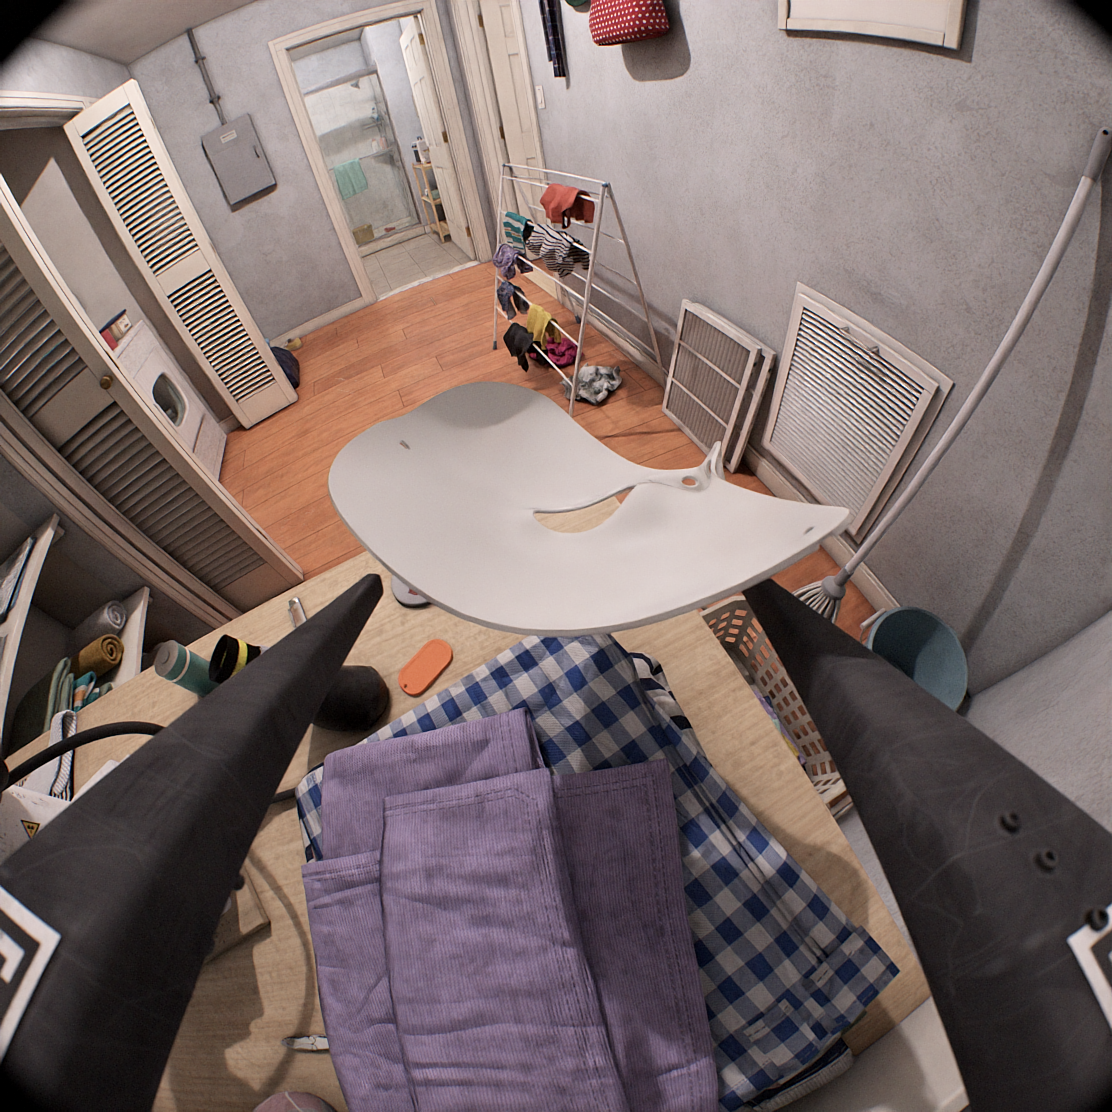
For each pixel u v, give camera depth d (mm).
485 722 203
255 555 1337
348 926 147
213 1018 175
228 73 1197
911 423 838
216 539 1198
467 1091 102
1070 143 222
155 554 1034
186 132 1344
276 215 2098
